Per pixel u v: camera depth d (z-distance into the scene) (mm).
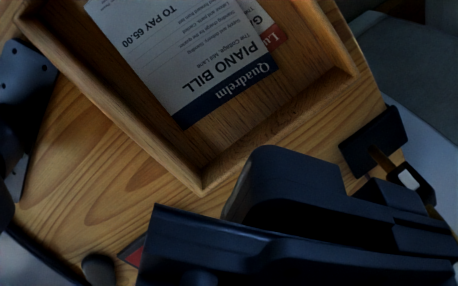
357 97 300
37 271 348
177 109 272
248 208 52
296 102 275
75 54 228
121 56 242
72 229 343
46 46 192
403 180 244
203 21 235
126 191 323
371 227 54
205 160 308
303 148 324
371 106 308
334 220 53
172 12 227
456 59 517
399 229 55
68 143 282
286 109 279
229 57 255
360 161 331
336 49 231
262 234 51
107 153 295
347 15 950
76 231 345
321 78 274
